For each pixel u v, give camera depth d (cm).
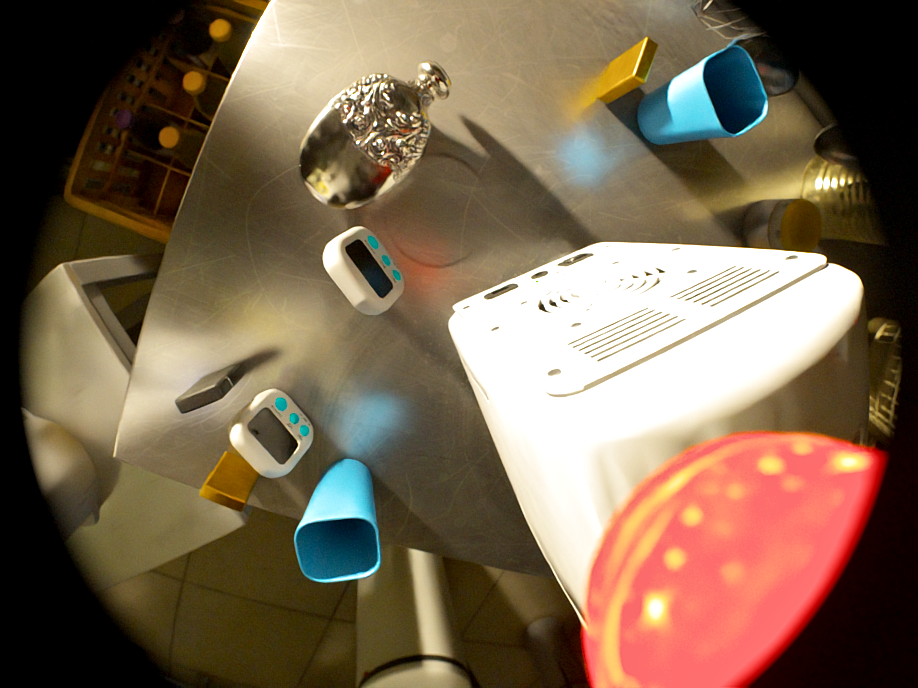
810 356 12.7
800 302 13.5
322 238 31.6
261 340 32.8
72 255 94.6
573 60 31.6
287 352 33.5
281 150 29.1
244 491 31.6
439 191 32.5
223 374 30.2
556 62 31.4
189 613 133.9
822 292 13.6
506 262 35.4
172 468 34.1
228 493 30.3
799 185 39.9
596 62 32.0
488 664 174.7
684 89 26.6
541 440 14.1
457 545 43.2
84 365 39.0
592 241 36.6
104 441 41.7
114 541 45.2
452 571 152.4
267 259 31.2
